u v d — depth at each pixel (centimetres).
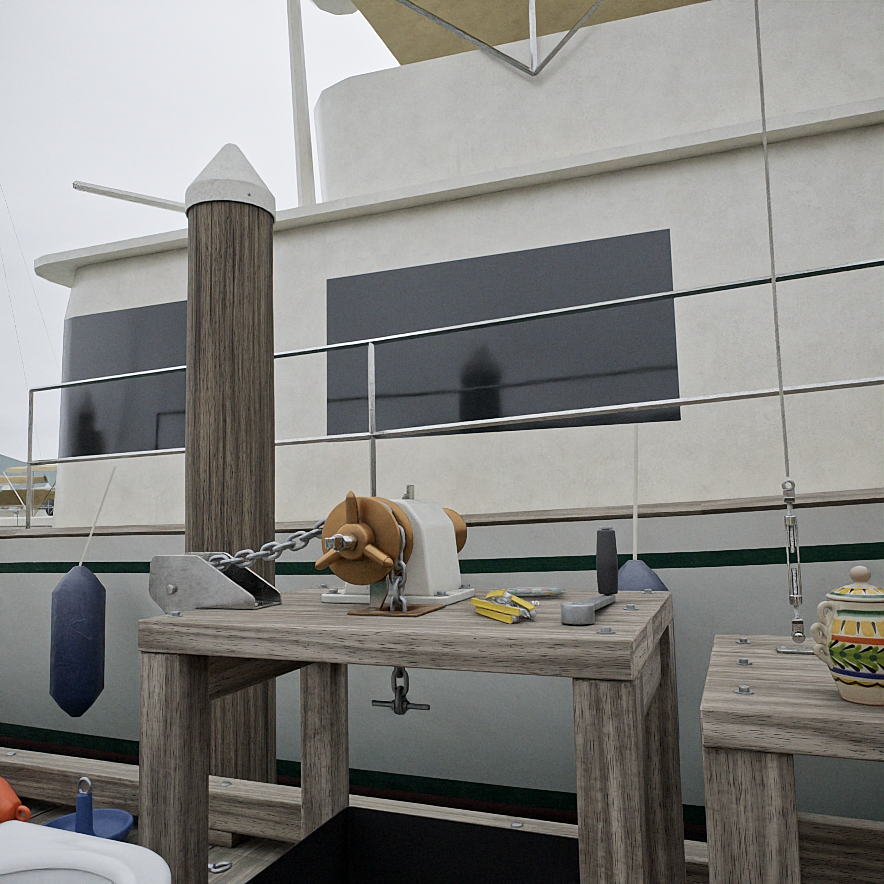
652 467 288.5
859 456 264.0
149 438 375.6
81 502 386.9
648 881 82.3
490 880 127.9
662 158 296.5
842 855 109.0
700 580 228.6
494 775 285.5
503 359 313.8
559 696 259.6
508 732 273.4
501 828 128.0
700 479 281.8
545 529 240.8
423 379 325.8
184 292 376.3
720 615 230.3
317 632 96.0
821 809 249.3
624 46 325.1
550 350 307.0
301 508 340.9
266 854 168.7
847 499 209.8
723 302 284.9
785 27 306.2
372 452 273.1
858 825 109.3
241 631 100.4
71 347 399.8
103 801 186.8
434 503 129.1
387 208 338.6
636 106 322.8
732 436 279.5
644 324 294.6
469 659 88.0
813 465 268.9
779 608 224.2
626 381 295.1
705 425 283.3
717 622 231.3
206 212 206.0
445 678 273.1
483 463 312.6
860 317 268.0
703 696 83.8
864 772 238.2
